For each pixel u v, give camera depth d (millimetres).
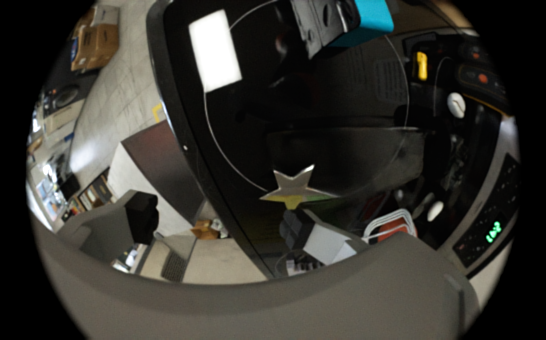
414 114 109
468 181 113
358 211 195
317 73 101
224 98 113
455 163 109
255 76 104
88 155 1146
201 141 136
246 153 144
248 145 139
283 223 80
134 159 367
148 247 1870
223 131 131
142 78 784
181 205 523
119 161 353
